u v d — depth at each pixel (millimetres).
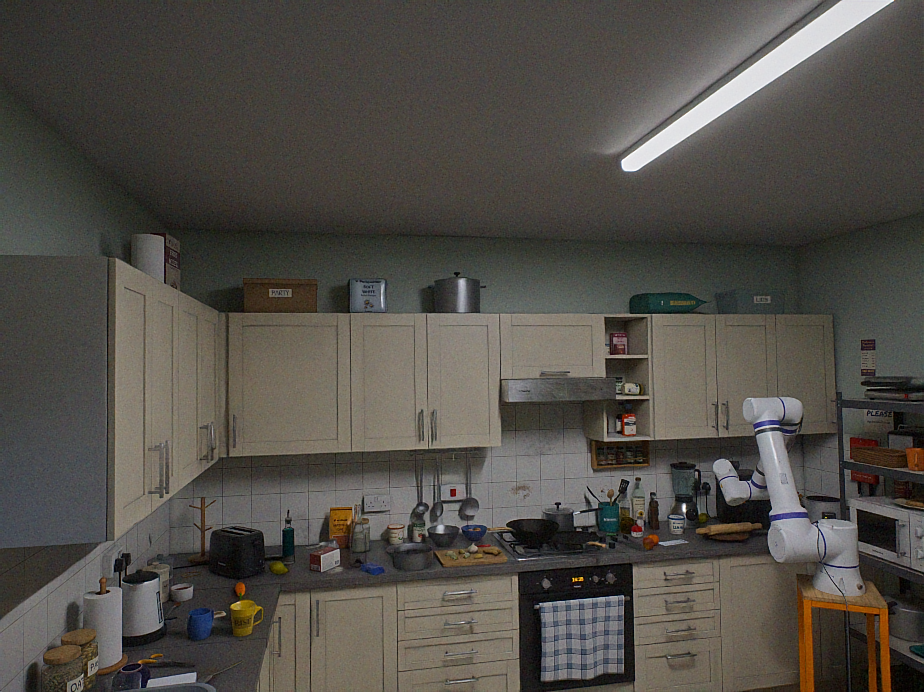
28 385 1557
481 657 3053
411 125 2010
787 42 1467
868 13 1294
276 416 3175
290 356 3199
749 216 3313
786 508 2759
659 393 3588
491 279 3750
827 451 3914
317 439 3210
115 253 2558
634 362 3772
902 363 3401
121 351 1645
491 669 3060
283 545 3132
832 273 3873
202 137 2087
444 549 3353
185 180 2551
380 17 1391
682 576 3283
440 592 3031
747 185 2738
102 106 1833
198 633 2254
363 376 3262
